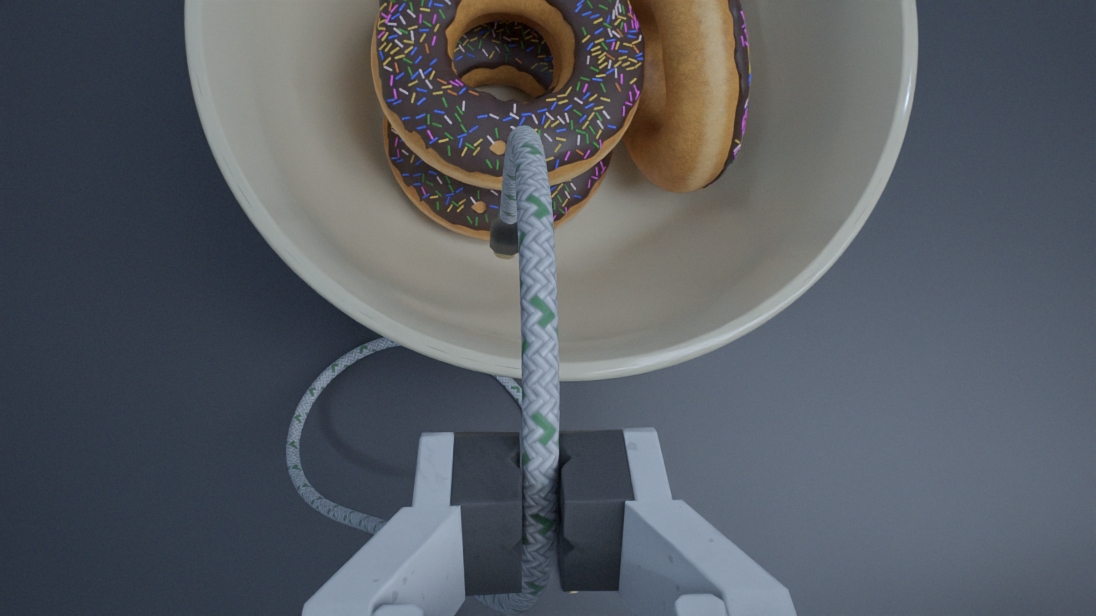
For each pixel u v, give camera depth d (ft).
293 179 1.109
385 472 1.372
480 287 1.296
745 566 0.367
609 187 1.425
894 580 1.412
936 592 1.415
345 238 1.144
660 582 0.395
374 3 1.333
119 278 1.377
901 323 1.466
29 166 1.388
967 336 1.472
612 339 1.073
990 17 1.548
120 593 1.320
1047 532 1.441
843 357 1.451
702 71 1.112
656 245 1.365
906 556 1.418
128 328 1.369
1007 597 1.423
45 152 1.393
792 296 1.011
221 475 1.352
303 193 1.116
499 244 0.840
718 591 0.357
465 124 1.076
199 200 1.402
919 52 1.530
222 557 1.338
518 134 0.508
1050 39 1.552
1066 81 1.544
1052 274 1.498
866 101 1.105
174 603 1.324
